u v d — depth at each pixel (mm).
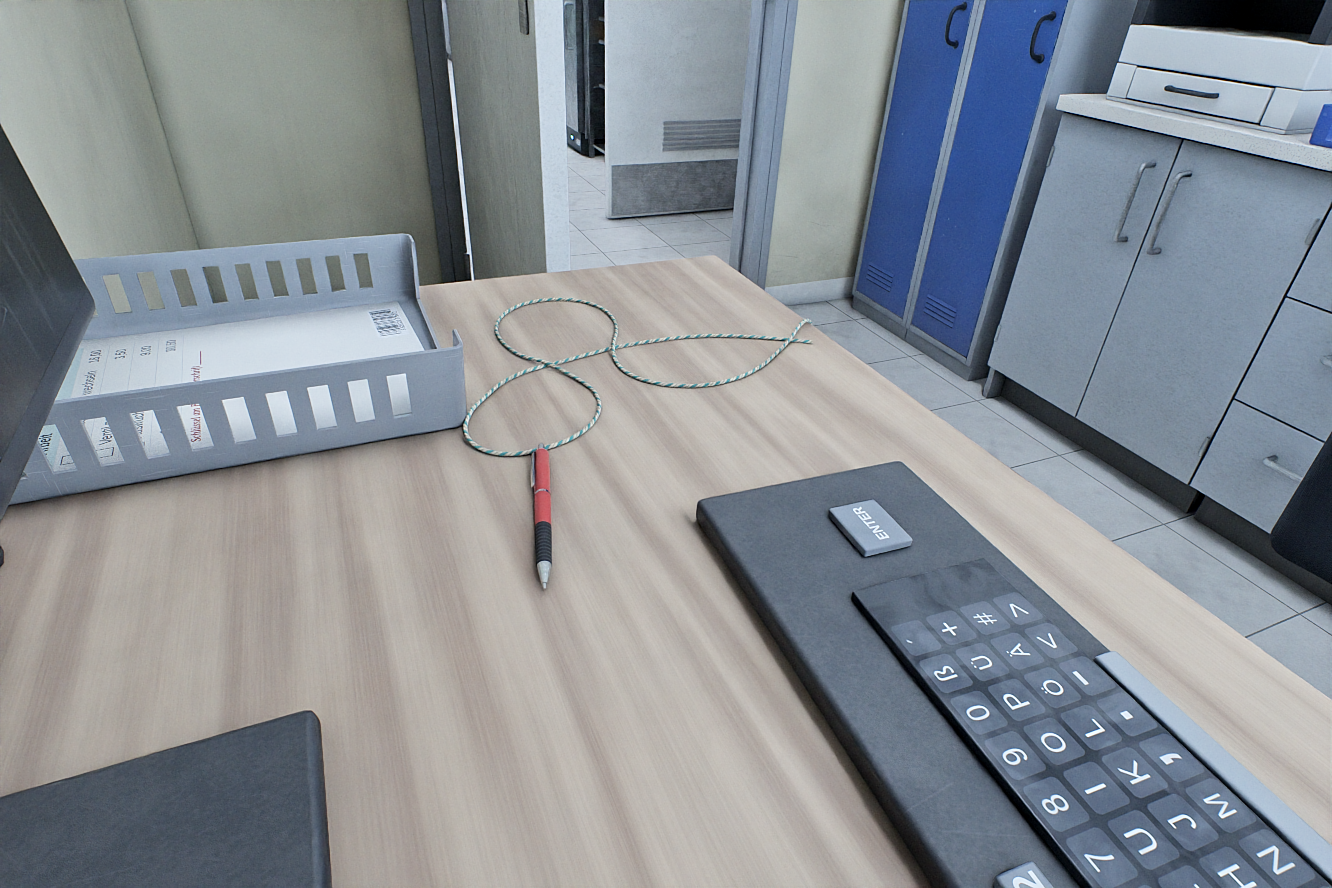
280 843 278
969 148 2094
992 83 1985
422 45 1838
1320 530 646
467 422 540
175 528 441
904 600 389
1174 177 1544
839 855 298
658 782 320
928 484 514
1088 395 1864
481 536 448
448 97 1919
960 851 285
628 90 3202
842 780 325
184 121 1733
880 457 540
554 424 556
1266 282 1461
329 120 1848
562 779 319
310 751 310
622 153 3330
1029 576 441
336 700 347
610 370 632
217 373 576
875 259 2544
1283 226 1418
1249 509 1568
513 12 1198
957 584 401
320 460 505
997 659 359
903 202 2371
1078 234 1807
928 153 2237
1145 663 389
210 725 333
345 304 706
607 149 3305
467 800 310
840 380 636
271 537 438
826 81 2327
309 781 299
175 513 452
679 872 289
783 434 560
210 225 1860
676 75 3252
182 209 1751
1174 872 277
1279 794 329
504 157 1462
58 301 292
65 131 1014
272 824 283
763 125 2307
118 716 335
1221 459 1601
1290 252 1415
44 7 1033
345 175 1924
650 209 3518
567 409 575
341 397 495
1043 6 1812
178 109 1718
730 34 3255
